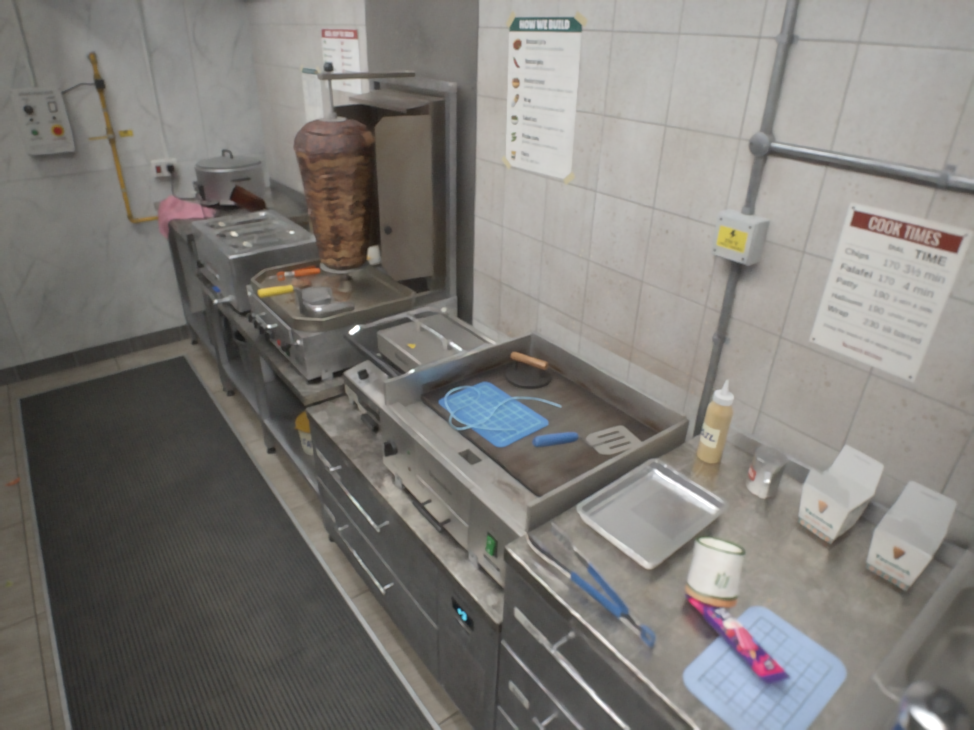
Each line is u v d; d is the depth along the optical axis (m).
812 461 1.377
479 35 1.878
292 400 2.903
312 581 2.211
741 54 1.250
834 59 1.112
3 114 2.864
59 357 3.440
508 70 1.816
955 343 1.081
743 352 1.446
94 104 3.078
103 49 3.008
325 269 2.245
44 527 2.394
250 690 1.835
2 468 2.701
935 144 1.022
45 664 1.874
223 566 2.260
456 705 1.675
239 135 3.577
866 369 1.224
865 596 1.095
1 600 2.077
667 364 1.647
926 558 1.051
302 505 2.560
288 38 3.001
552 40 1.646
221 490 2.626
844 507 1.153
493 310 2.228
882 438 1.234
